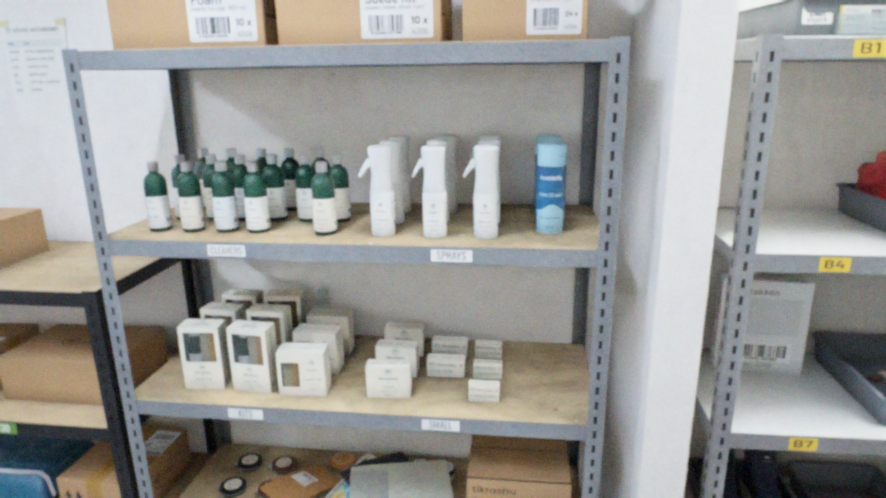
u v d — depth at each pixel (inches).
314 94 68.52
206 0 52.74
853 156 63.42
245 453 79.90
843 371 60.64
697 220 47.47
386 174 54.45
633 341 58.64
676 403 51.92
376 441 80.15
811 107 62.62
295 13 51.94
